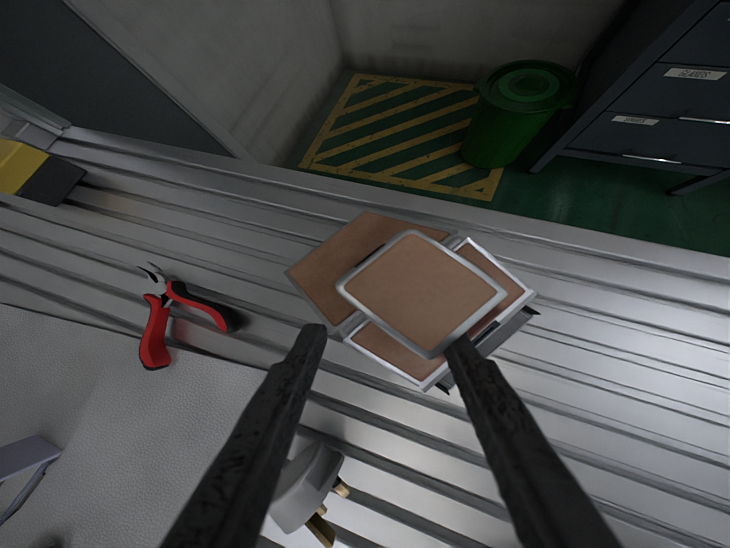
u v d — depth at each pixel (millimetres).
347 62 1352
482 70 1205
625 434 171
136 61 590
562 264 206
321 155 1244
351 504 176
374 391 195
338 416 193
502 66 819
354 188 248
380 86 1327
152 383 212
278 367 99
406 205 236
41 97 493
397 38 1163
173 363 215
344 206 243
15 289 259
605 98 687
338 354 205
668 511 157
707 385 173
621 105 695
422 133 1214
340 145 1249
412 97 1282
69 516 190
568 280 213
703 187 993
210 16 699
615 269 200
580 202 1032
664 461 164
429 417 186
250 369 206
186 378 210
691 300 188
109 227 268
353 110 1301
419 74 1312
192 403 204
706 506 156
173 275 243
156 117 681
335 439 199
